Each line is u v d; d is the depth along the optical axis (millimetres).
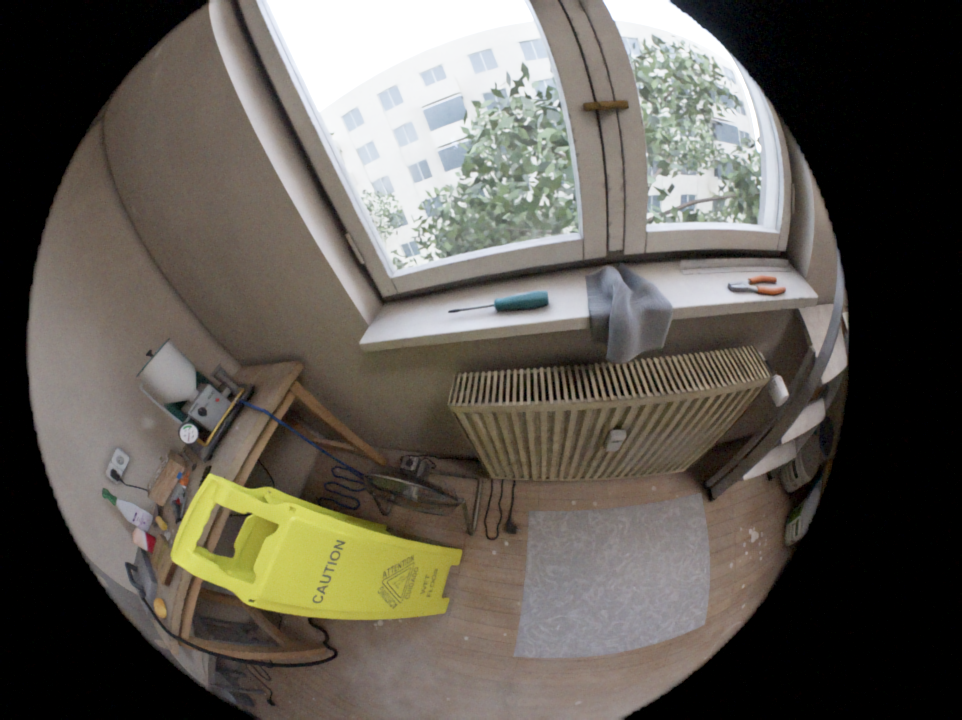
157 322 676
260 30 162
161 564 260
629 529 646
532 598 608
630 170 291
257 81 262
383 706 319
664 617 321
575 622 480
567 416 493
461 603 670
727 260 296
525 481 964
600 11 101
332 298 578
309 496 1249
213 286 659
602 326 372
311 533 397
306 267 523
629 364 446
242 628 543
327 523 440
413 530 959
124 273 509
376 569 493
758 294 228
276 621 670
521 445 628
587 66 194
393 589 510
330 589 378
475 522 894
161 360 471
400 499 1000
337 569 412
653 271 387
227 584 226
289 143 378
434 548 701
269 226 456
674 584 399
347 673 464
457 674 437
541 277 505
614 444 491
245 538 352
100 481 294
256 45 191
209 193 403
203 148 315
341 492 1216
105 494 262
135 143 246
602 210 357
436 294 612
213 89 213
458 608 657
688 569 406
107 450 377
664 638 246
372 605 441
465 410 551
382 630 633
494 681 383
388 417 1008
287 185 389
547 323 405
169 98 186
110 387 448
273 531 434
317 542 400
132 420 525
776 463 301
